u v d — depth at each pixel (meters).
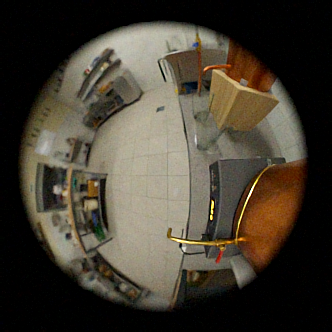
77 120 1.657
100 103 1.329
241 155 0.195
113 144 1.556
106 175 1.446
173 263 0.582
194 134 0.283
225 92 0.112
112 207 1.213
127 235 0.972
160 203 0.891
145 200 0.973
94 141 2.407
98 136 2.283
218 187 0.150
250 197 0.080
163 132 1.074
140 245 0.845
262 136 0.146
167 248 0.701
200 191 0.238
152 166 1.030
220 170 0.150
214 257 0.089
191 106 0.313
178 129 0.994
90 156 2.264
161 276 0.513
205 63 0.129
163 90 1.379
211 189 0.200
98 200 1.115
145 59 0.638
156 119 1.189
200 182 0.244
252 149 0.173
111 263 0.993
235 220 0.096
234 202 0.119
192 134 0.286
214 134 0.251
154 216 0.881
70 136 1.523
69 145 1.544
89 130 2.397
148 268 0.654
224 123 0.195
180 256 0.599
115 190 1.240
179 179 0.867
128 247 0.911
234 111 0.129
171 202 0.846
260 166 0.099
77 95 0.798
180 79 0.261
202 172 0.248
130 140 1.319
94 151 2.119
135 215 0.987
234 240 0.073
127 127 1.473
